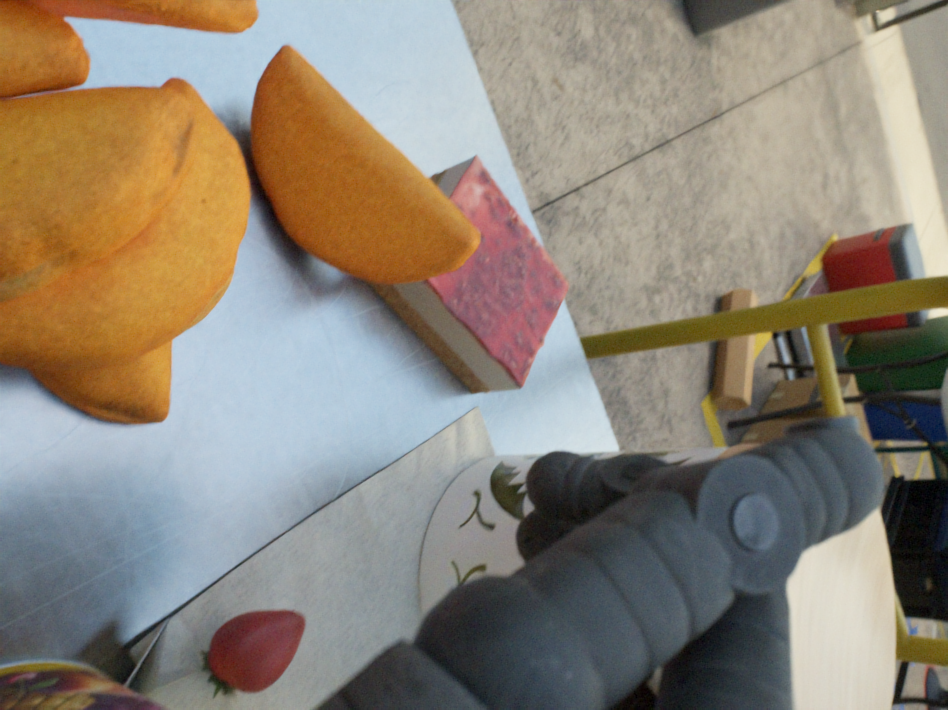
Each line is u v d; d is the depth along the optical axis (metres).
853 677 0.204
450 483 0.290
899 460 4.155
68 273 0.148
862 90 4.634
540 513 0.142
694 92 2.684
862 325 3.535
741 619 0.094
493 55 1.815
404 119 0.298
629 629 0.076
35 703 0.145
